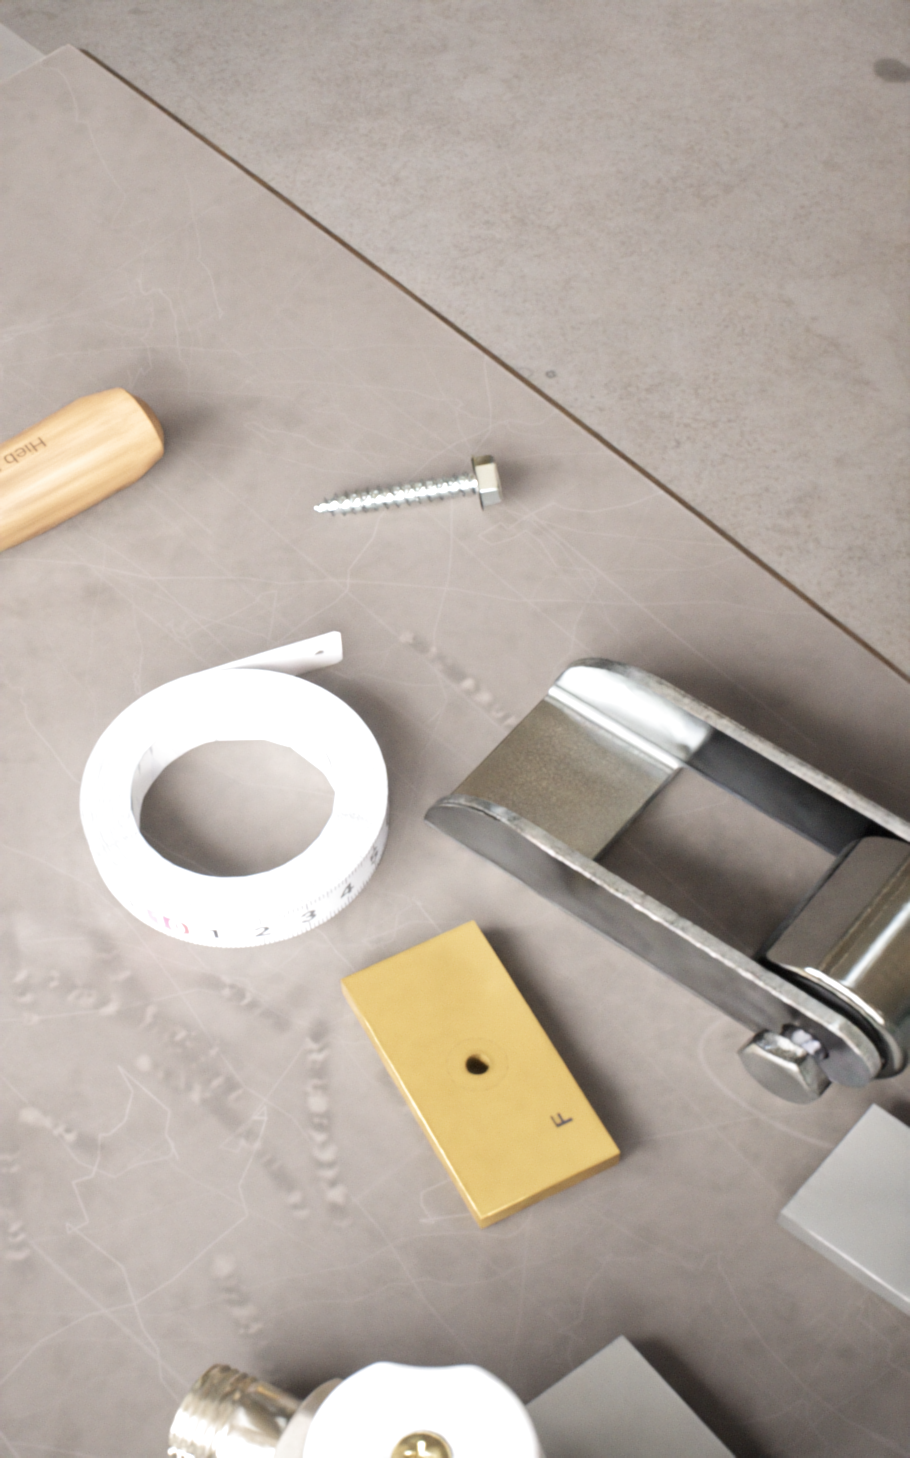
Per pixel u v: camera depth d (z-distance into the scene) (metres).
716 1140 0.425
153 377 0.554
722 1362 0.398
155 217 0.588
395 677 0.496
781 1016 0.415
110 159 0.603
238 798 0.481
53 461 0.513
